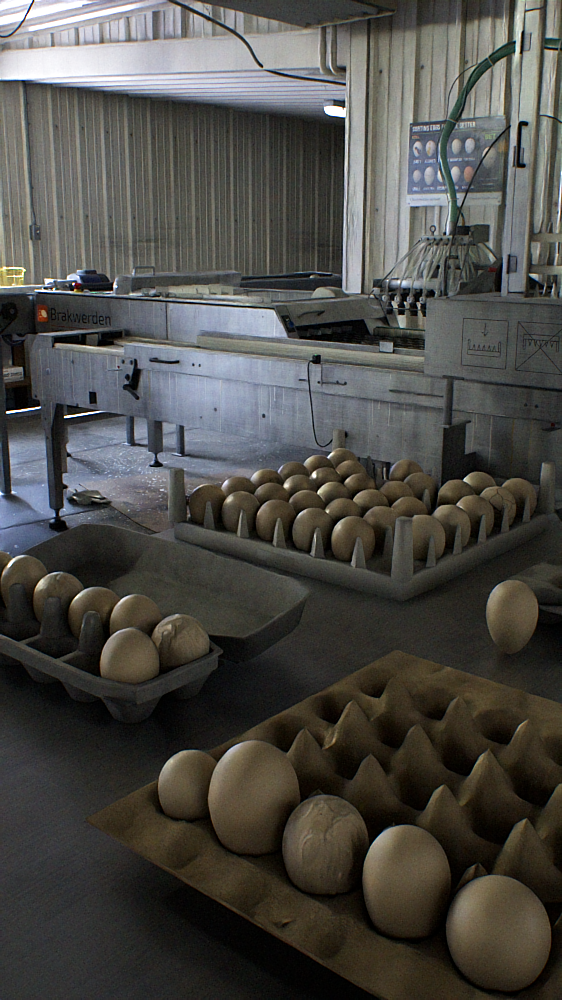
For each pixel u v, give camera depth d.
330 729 0.631
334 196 9.331
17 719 0.691
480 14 4.175
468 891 0.426
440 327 2.488
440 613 0.886
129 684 0.664
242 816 0.495
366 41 4.530
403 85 4.480
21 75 6.206
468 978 0.420
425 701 0.678
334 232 9.423
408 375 2.786
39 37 6.057
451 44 4.288
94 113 7.111
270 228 8.706
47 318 4.502
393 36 4.465
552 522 1.168
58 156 6.948
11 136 6.641
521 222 2.517
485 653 0.802
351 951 0.439
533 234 2.520
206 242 8.173
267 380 3.140
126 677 0.667
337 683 0.693
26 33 6.088
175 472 1.077
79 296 4.334
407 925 0.442
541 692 0.733
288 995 0.441
